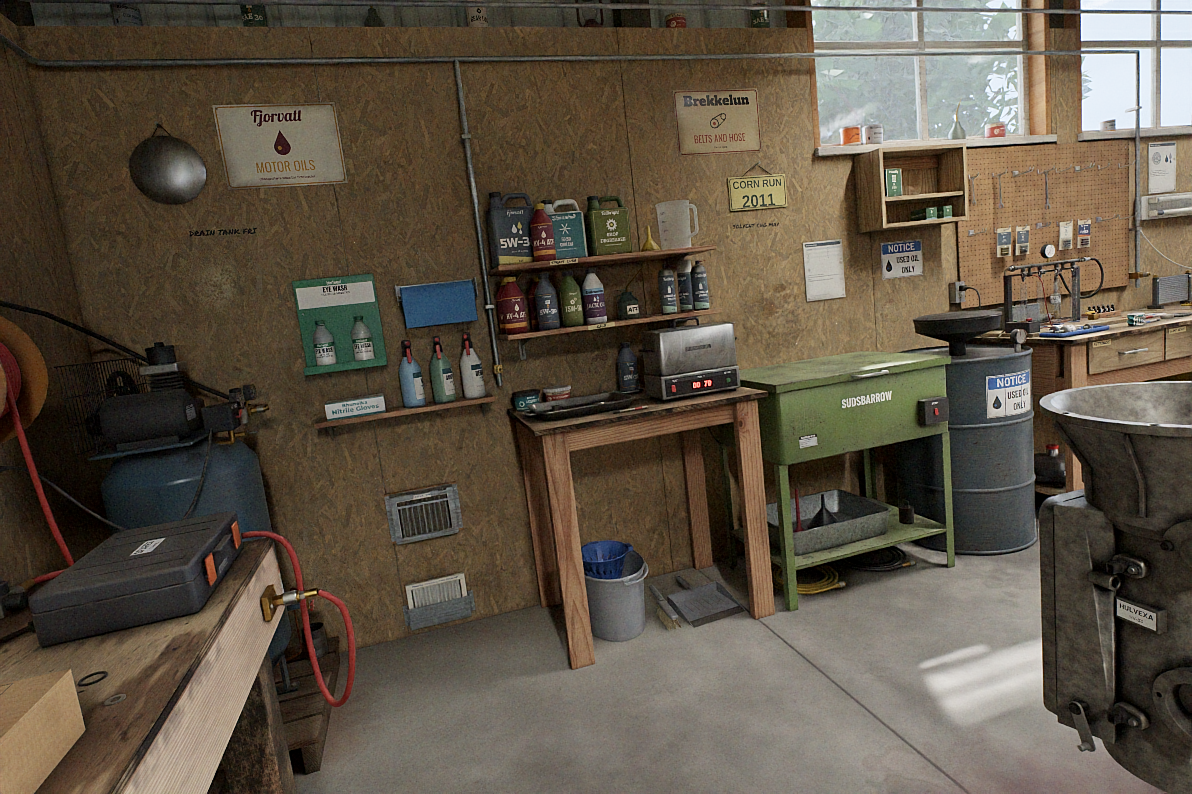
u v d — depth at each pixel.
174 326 2.348
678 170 2.837
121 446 1.843
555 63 2.641
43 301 2.032
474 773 1.846
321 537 2.564
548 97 2.646
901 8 3.048
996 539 2.804
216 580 1.025
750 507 2.452
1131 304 3.690
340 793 1.829
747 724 1.916
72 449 2.066
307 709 2.070
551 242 2.425
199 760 0.763
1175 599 1.044
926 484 2.914
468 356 2.557
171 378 2.079
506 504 2.765
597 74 2.694
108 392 1.977
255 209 2.385
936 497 2.885
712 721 1.947
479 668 2.394
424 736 2.038
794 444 2.450
